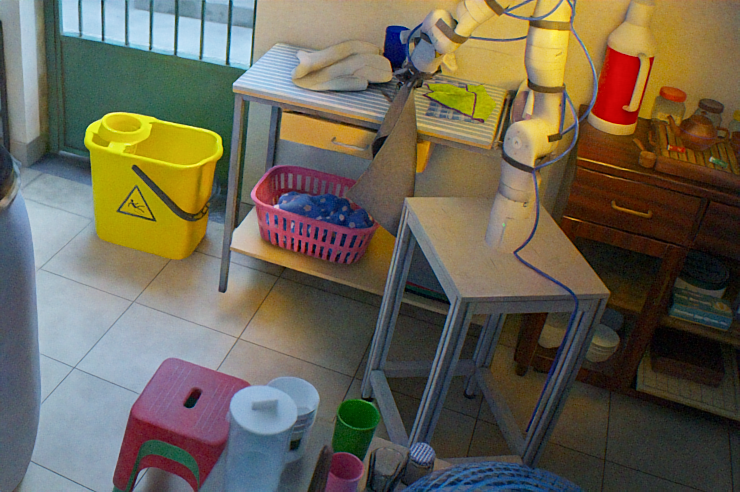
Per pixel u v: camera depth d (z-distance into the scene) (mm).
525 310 1704
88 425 2399
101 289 2977
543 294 1678
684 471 1990
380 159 2223
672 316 2051
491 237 1843
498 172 2558
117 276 3040
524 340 2315
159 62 3390
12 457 2062
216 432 1883
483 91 2362
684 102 2108
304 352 2611
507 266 1778
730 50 1970
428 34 1813
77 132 3810
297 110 2442
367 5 2589
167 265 3083
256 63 2646
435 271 1859
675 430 2126
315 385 2475
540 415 1888
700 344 2194
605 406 2255
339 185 2935
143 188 3014
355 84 2390
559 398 1833
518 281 1726
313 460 1657
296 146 2971
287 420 1473
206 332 2734
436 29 1783
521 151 1705
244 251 2787
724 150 1908
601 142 2067
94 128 3153
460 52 2471
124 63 3493
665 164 1892
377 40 2620
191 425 1908
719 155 1954
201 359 2619
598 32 2187
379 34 2607
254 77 2545
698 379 2129
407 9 2516
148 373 2579
